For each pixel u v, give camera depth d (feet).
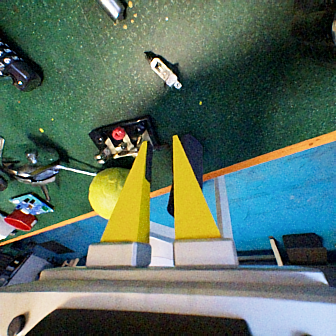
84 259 10.831
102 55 0.578
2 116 0.848
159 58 0.540
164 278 0.231
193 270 0.227
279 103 0.587
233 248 0.218
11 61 0.577
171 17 0.482
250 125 0.659
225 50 0.512
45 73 0.658
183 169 0.318
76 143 0.888
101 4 0.452
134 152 0.713
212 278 0.217
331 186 3.804
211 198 4.819
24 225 1.726
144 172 0.344
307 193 4.066
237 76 0.553
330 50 0.360
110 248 0.259
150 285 0.198
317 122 0.610
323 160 3.395
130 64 0.582
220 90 0.591
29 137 0.917
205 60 0.537
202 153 0.722
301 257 5.279
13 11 0.543
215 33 0.489
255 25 0.466
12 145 0.987
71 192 1.240
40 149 0.890
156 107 0.675
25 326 0.195
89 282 0.232
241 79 0.557
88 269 0.265
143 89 0.634
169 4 0.466
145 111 0.695
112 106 0.704
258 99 0.590
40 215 1.635
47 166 0.845
